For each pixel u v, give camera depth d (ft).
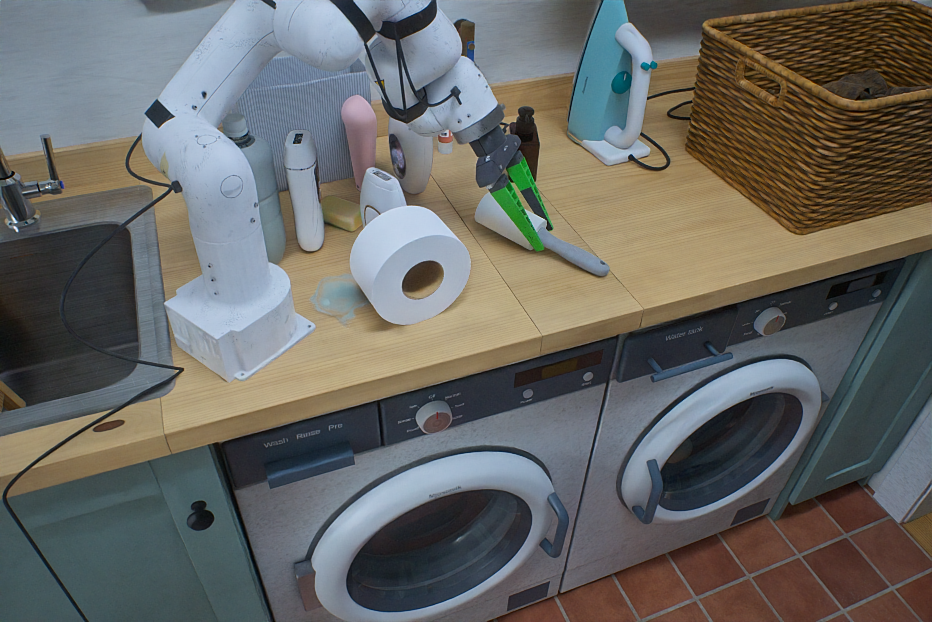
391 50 2.876
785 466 5.431
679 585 5.486
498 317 3.248
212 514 3.015
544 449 4.018
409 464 3.685
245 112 3.640
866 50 4.638
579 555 5.050
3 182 3.532
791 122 3.586
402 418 3.371
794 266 3.591
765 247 3.711
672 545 5.582
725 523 5.708
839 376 4.827
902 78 4.589
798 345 4.356
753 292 3.560
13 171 3.616
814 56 4.490
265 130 3.753
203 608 3.608
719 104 4.052
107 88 3.804
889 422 5.439
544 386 3.628
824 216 3.744
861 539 5.814
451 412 3.480
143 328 3.128
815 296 4.055
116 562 3.144
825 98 3.327
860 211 3.852
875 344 4.582
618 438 4.243
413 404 3.338
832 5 4.314
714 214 3.937
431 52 2.872
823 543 5.788
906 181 3.839
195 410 2.791
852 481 5.861
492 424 3.688
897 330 4.477
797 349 4.382
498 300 3.338
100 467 2.685
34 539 2.873
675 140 4.586
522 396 3.612
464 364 3.088
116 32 3.653
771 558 5.673
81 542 2.984
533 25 4.501
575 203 3.988
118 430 2.707
